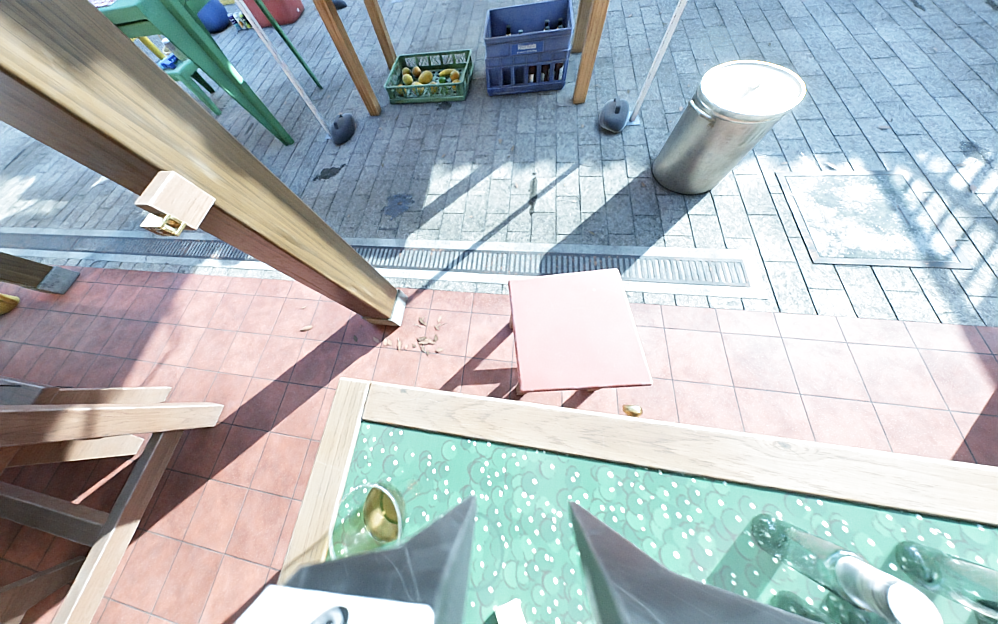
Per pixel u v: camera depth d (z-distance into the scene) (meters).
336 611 0.051
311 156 1.789
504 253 1.270
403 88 1.790
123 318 1.448
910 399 0.846
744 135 0.965
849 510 0.252
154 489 0.965
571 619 0.249
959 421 0.809
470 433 0.320
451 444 0.322
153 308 1.446
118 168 0.389
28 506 0.944
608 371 0.595
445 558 0.067
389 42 1.934
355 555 0.068
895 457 0.259
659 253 1.160
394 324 1.165
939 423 0.814
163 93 0.381
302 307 1.308
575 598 0.255
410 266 1.316
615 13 1.957
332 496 0.314
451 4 2.385
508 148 1.554
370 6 1.738
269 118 1.707
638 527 0.268
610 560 0.067
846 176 1.180
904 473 0.254
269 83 2.276
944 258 0.993
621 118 1.431
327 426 0.347
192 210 0.401
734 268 1.089
